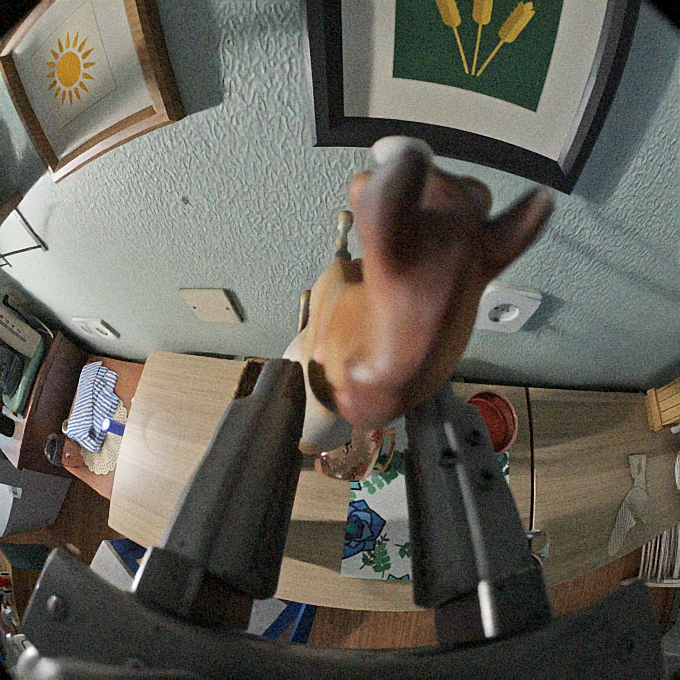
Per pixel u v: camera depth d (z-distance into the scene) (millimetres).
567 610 614
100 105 87
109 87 76
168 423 413
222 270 294
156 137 137
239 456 52
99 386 534
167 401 433
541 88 78
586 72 51
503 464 372
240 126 141
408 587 293
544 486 347
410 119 127
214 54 85
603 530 283
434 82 100
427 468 51
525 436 392
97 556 246
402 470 379
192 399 435
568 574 258
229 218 224
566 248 193
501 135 120
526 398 434
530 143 117
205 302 348
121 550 283
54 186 144
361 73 102
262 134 149
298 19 70
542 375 443
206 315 380
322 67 94
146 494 351
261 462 52
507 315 297
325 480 376
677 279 151
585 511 311
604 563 246
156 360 472
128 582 236
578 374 419
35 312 447
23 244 210
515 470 367
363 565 313
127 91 86
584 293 236
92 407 499
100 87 72
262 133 148
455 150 134
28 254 234
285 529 60
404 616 757
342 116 130
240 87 112
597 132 81
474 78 90
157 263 283
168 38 62
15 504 493
